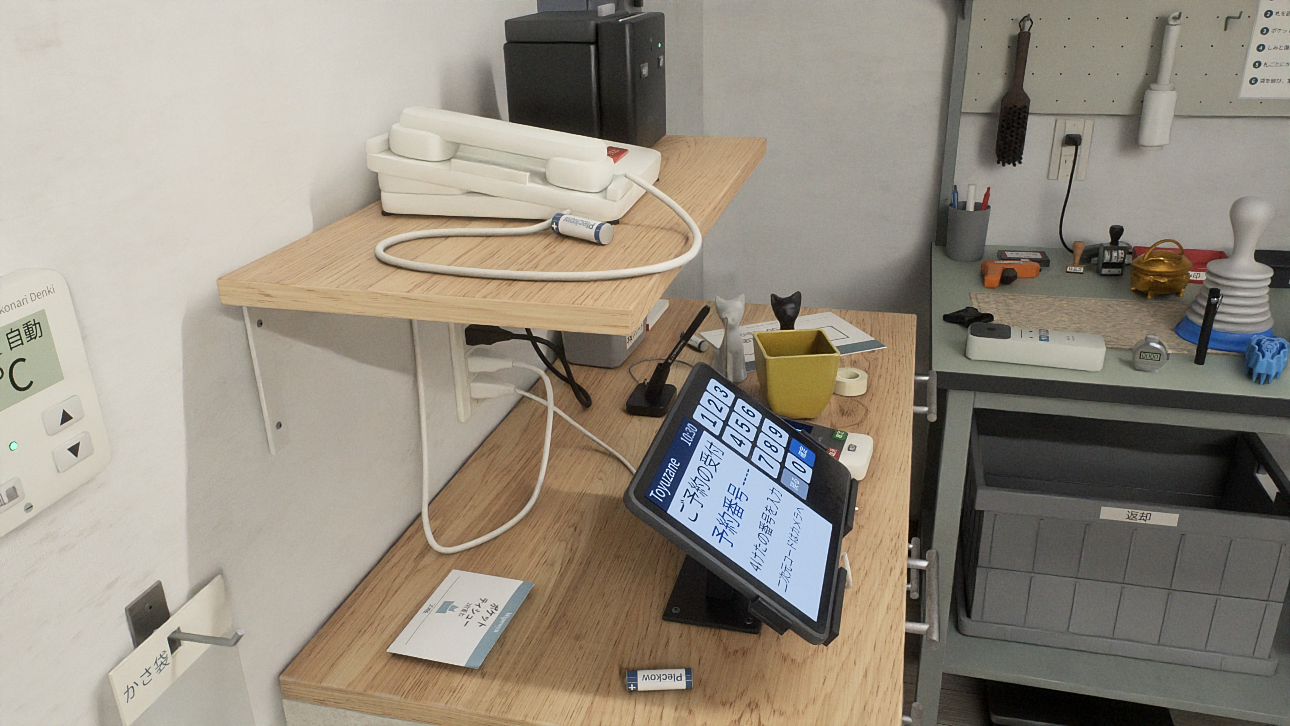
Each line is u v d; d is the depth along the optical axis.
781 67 2.142
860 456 1.049
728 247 2.330
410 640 0.807
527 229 0.728
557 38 0.933
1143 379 1.506
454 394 1.081
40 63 0.543
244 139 0.710
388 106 0.898
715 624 0.824
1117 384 1.492
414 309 0.621
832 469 0.914
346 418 0.872
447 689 0.766
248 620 0.760
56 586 0.582
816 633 0.711
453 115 0.767
